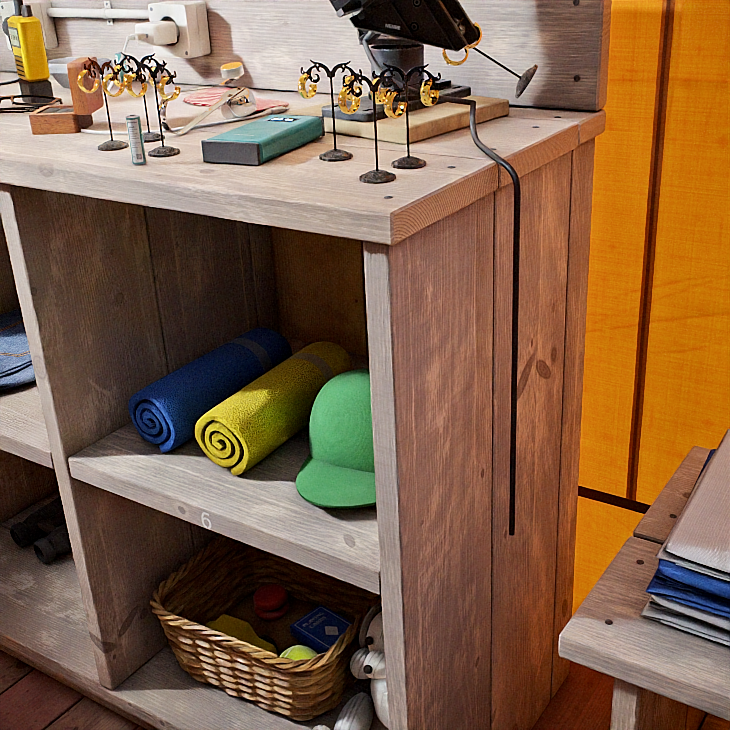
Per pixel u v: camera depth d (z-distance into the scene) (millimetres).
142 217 1273
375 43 1098
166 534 1436
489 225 984
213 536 1530
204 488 1163
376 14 881
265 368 1339
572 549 1411
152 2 1446
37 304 1162
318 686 1291
